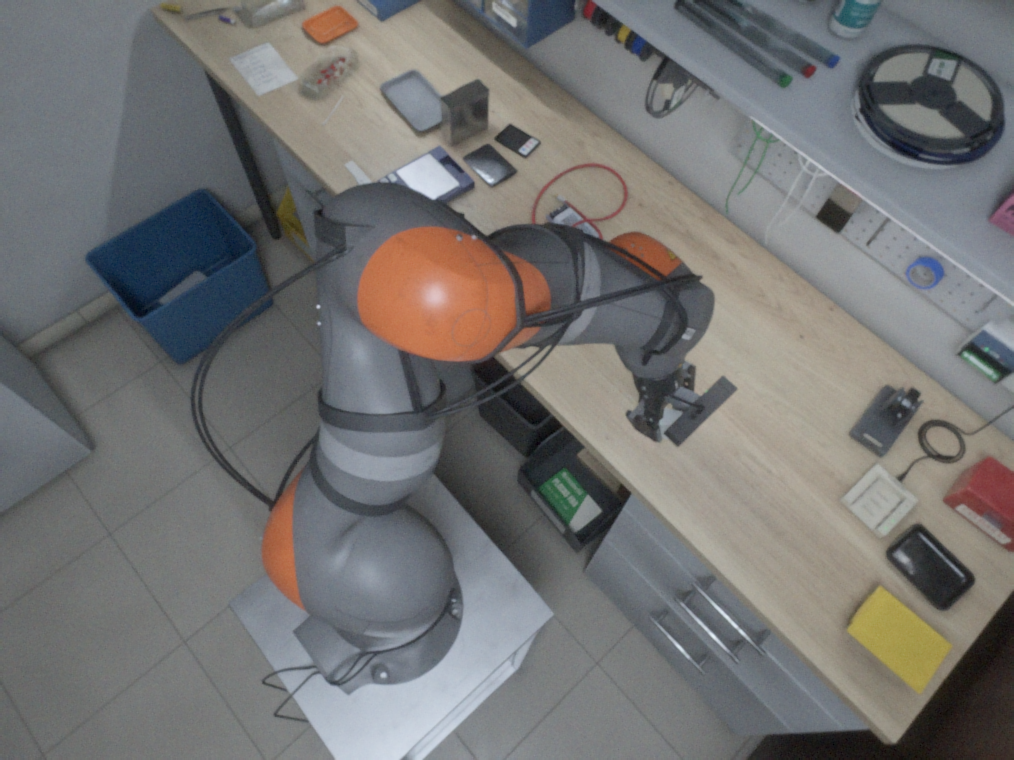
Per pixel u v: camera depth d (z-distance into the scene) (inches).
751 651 58.09
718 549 50.61
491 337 26.17
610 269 32.70
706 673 70.46
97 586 82.39
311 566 33.89
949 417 55.69
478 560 51.50
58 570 83.04
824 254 57.85
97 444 89.76
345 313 28.23
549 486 88.08
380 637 39.71
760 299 59.87
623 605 78.15
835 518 51.88
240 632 80.70
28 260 84.99
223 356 95.64
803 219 57.31
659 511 51.71
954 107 37.77
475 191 63.90
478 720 77.59
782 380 56.62
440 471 89.64
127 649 79.60
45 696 77.38
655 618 67.69
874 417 54.52
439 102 68.19
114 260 89.97
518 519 87.30
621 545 66.59
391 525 35.04
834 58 40.49
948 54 39.48
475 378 82.35
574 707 78.45
